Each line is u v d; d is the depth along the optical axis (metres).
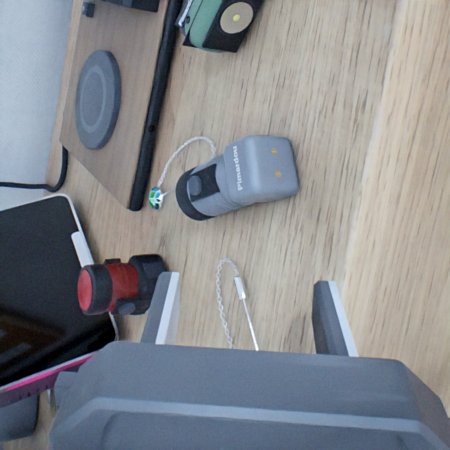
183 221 0.389
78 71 0.549
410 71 0.261
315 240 0.282
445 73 0.294
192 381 0.165
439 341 0.337
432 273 0.321
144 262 0.395
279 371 0.168
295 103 0.305
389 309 0.306
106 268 0.379
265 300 0.310
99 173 0.481
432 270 0.320
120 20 0.476
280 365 0.170
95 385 0.165
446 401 0.353
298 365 0.170
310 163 0.291
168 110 0.423
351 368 0.169
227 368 0.169
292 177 0.292
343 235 0.267
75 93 0.550
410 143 0.290
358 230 0.263
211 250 0.358
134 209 0.433
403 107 0.263
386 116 0.259
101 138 0.468
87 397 0.163
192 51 0.402
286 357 0.173
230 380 0.165
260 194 0.281
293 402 0.158
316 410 0.155
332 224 0.274
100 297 0.366
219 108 0.366
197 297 0.366
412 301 0.316
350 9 0.278
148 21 0.431
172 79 0.422
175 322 0.231
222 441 0.149
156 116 0.425
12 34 0.626
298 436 0.150
